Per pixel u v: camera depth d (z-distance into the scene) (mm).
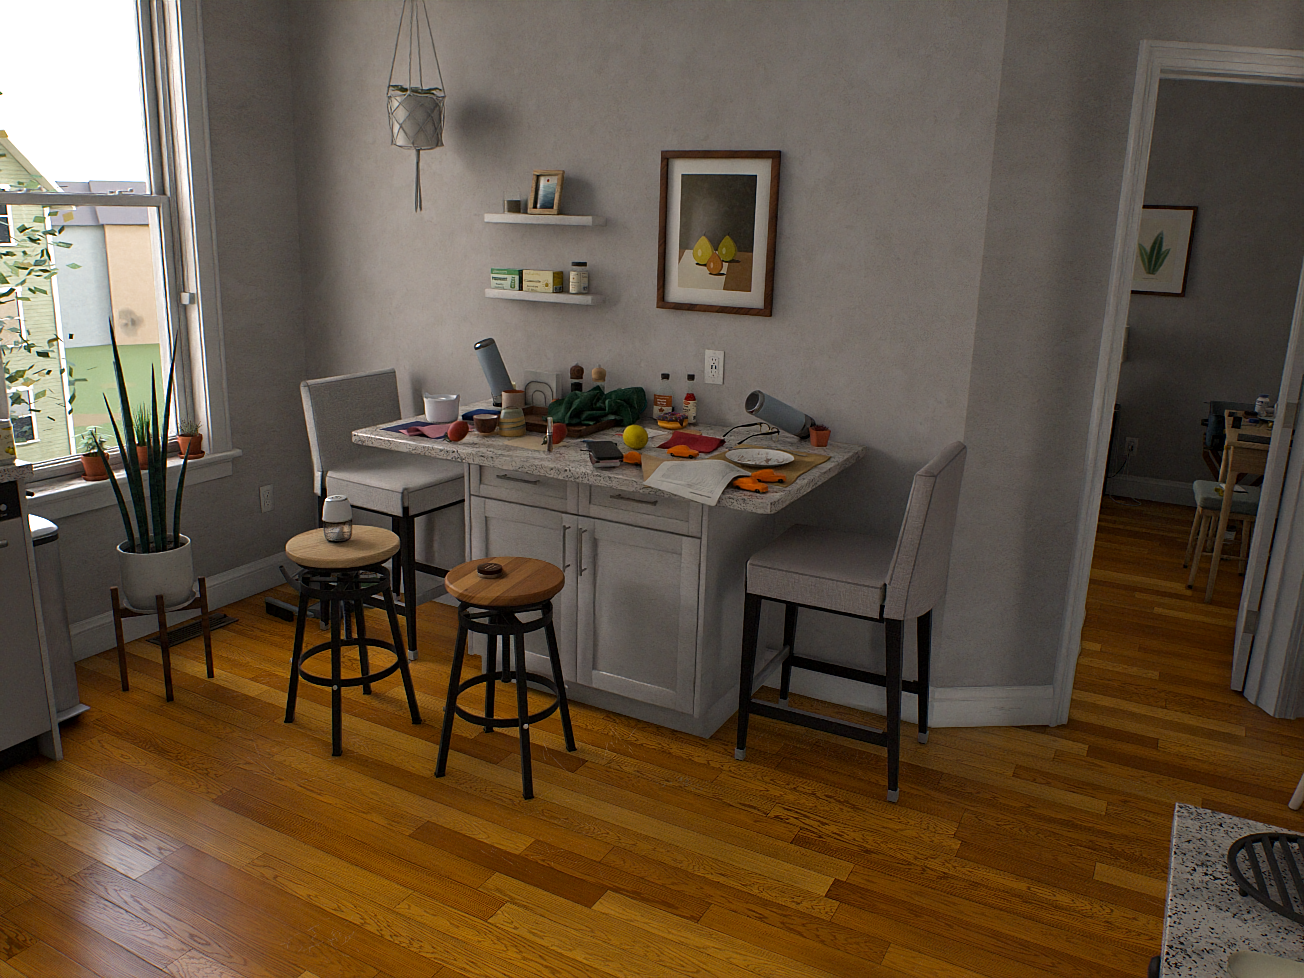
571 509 3206
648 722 3329
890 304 3125
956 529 3181
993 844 2715
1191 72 2907
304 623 3170
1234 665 3704
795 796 2923
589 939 2316
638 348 3584
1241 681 3626
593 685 3315
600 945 2298
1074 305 3028
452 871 2542
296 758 3040
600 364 3599
